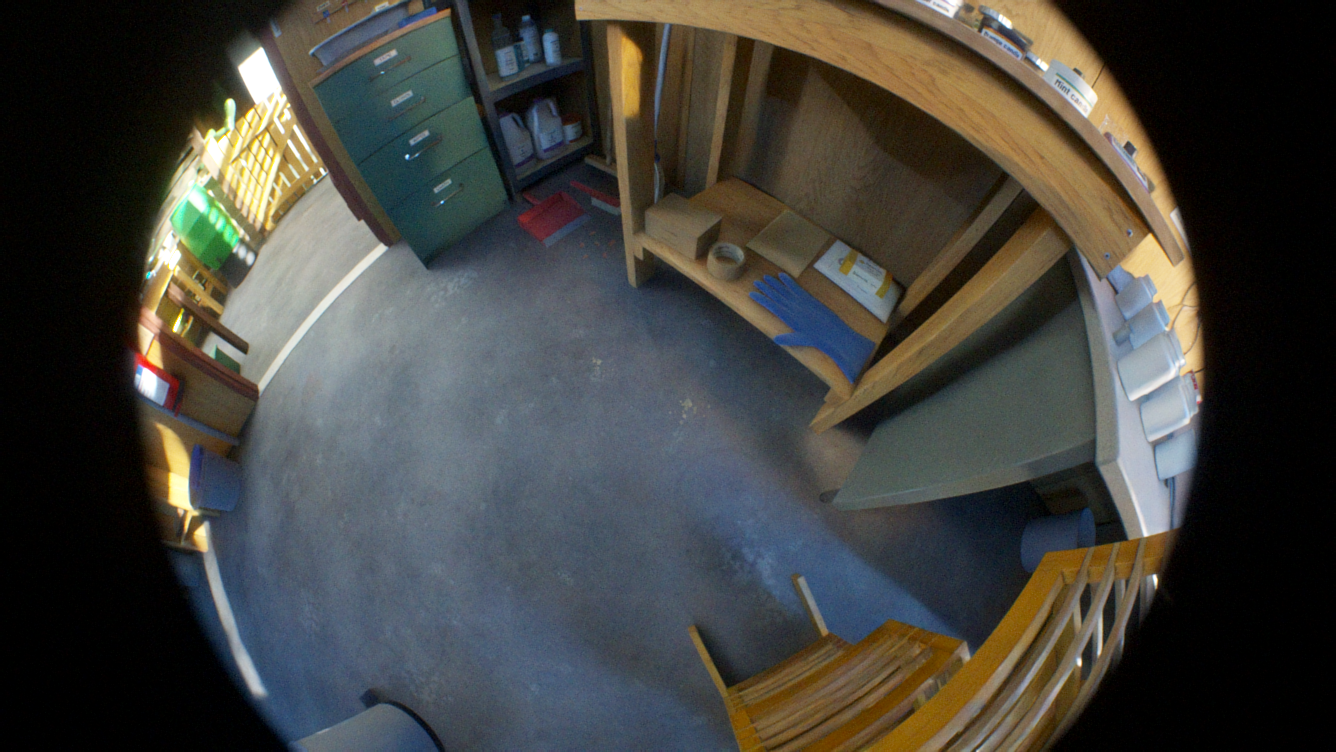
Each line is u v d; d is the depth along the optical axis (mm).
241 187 874
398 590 620
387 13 327
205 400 475
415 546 686
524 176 1192
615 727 519
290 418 791
